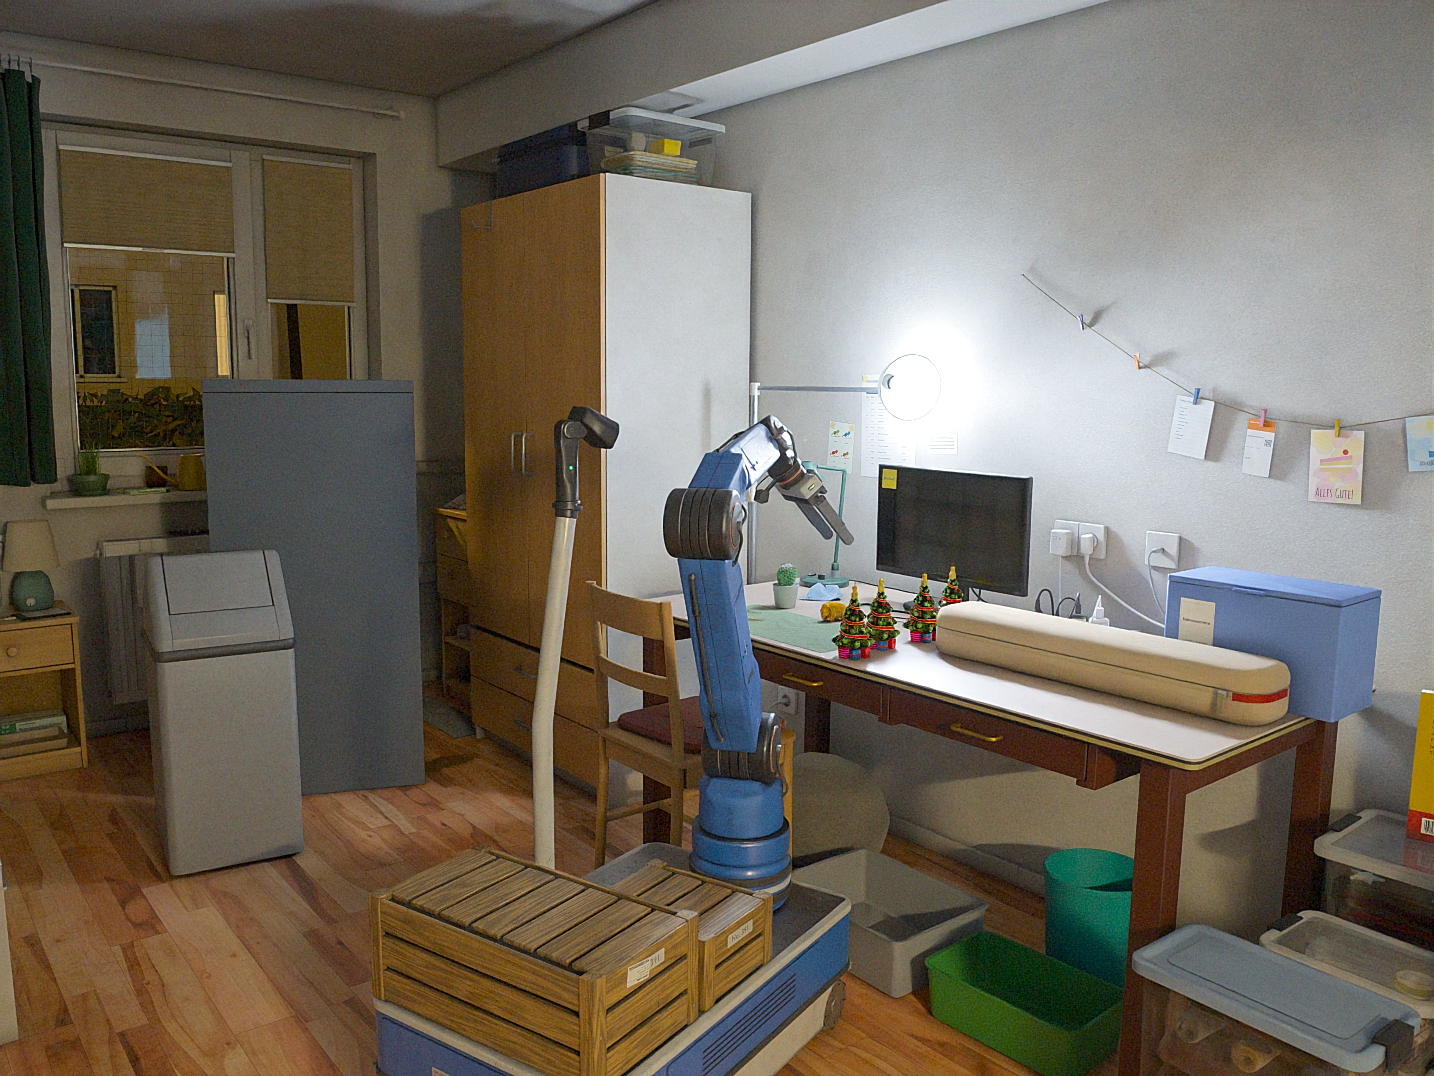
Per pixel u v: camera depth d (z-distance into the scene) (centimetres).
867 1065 220.1
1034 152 278.8
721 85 340.8
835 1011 231.4
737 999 194.6
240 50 399.9
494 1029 176.8
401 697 365.5
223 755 299.6
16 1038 222.9
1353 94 219.9
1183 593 218.0
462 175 482.8
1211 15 240.9
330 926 274.0
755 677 214.1
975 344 297.9
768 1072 207.0
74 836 324.7
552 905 188.2
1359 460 224.1
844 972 229.8
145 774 376.9
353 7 353.5
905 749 329.0
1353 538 227.2
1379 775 226.5
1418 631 218.8
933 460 312.3
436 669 490.1
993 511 276.2
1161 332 256.5
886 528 304.6
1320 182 226.4
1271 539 240.4
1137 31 254.6
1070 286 274.0
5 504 390.1
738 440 211.5
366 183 468.6
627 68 363.0
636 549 346.9
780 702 364.6
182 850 296.9
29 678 398.3
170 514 424.8
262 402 340.6
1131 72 256.7
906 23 279.0
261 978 249.4
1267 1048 162.6
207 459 337.8
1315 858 228.5
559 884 195.8
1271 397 238.0
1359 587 206.9
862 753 343.0
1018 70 280.3
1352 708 202.4
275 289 452.4
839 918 225.8
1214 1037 176.8
